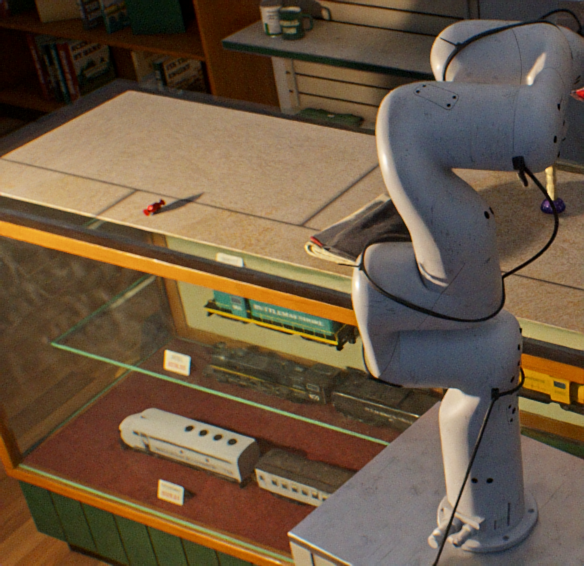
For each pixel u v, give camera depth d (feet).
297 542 4.660
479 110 3.491
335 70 13.555
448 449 4.396
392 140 3.494
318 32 12.872
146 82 13.872
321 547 4.595
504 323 4.152
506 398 4.247
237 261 7.200
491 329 4.121
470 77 3.788
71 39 14.128
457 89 3.534
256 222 6.197
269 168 6.745
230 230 6.129
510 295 5.534
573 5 5.165
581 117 12.521
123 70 15.045
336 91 13.713
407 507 4.778
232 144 7.033
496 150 3.510
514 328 4.172
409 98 3.523
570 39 4.575
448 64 3.765
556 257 5.824
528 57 3.746
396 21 12.832
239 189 6.527
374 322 3.902
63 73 14.333
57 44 14.036
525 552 4.548
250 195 6.463
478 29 3.790
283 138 7.091
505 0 12.168
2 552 8.410
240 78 13.465
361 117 13.758
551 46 3.713
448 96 3.515
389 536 4.638
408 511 4.758
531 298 5.508
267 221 6.204
